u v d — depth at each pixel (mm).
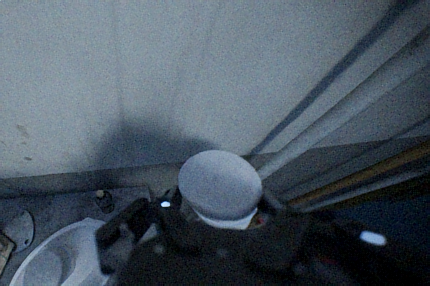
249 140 272
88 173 320
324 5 120
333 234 62
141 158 290
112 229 83
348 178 353
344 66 166
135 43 134
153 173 346
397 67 110
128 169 320
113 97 177
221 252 57
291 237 54
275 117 228
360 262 56
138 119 208
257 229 1094
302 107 215
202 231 73
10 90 157
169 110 200
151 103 188
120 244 79
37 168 287
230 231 70
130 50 138
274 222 64
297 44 144
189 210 680
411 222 706
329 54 154
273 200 93
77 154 261
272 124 241
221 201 111
